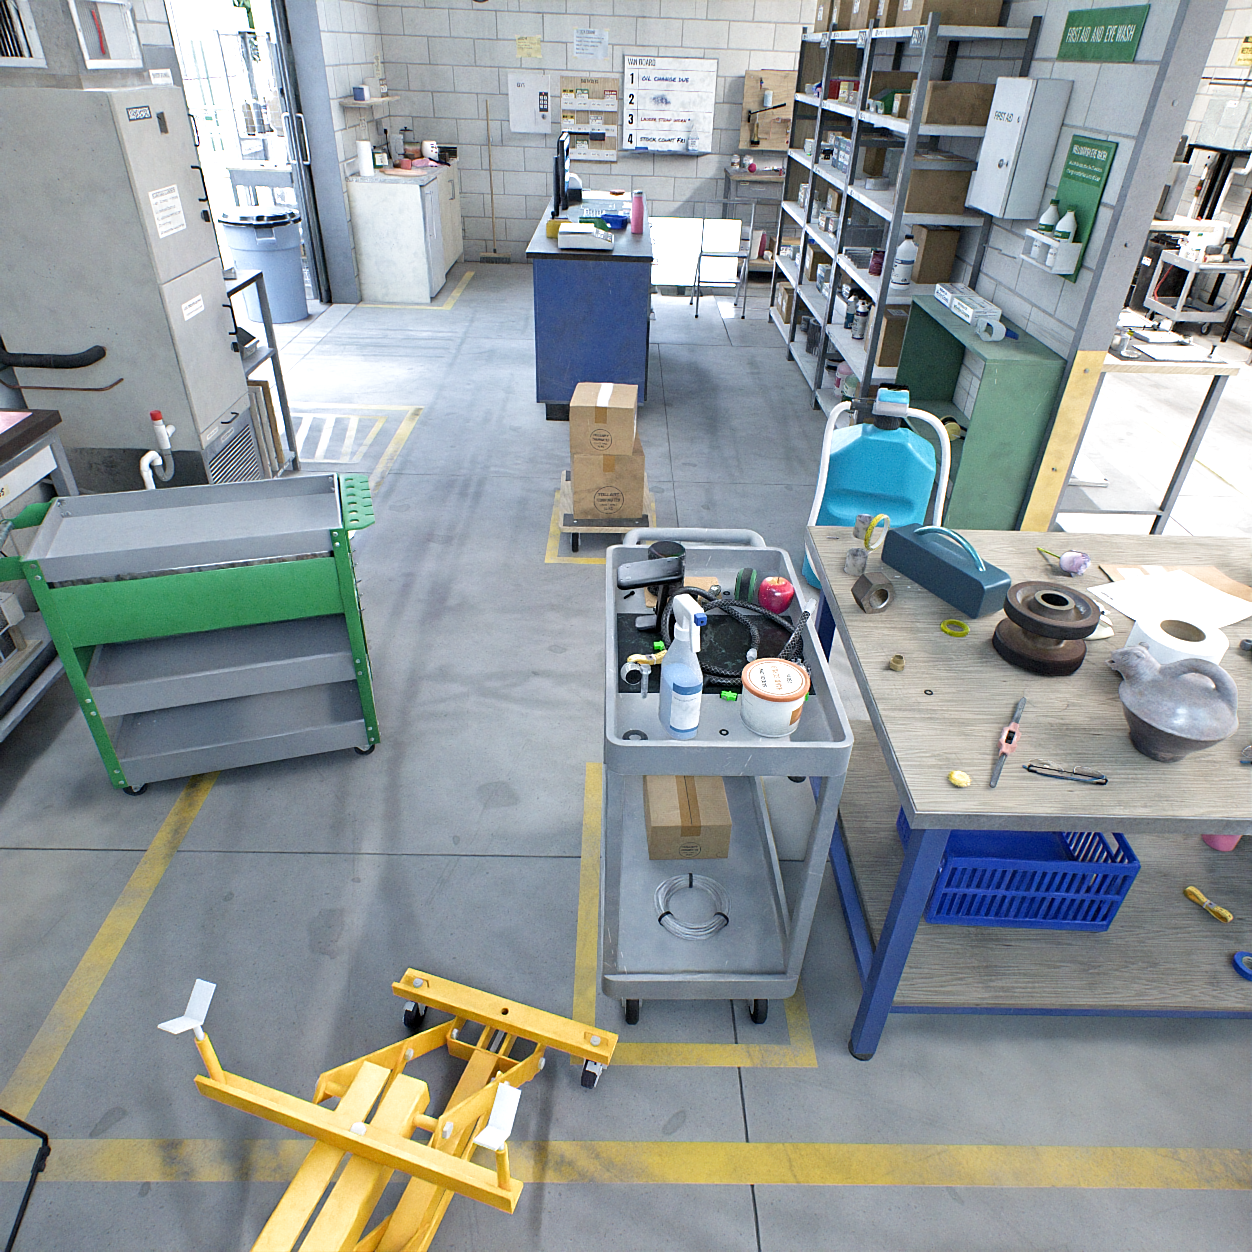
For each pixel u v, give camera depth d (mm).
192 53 19417
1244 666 1750
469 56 7587
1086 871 1805
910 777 1446
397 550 3665
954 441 3785
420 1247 1396
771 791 2543
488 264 8438
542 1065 1767
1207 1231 1623
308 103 6230
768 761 1457
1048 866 1800
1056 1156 1723
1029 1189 1671
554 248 4583
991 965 1838
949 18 3721
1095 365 3126
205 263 3068
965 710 1600
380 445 4603
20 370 2923
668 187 8171
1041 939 1897
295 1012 1919
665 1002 1969
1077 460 3850
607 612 1762
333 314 6728
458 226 8162
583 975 2019
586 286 4586
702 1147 1712
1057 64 3308
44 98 2490
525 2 7378
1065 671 1687
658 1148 1708
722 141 7963
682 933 1927
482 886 2221
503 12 7415
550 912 2162
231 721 2606
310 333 6279
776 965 1895
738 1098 1795
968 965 1836
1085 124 3096
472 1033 1892
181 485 3161
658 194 8203
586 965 2041
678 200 8234
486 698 2858
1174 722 1418
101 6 2573
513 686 2917
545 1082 1808
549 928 2123
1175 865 2088
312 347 6001
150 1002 1928
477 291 7513
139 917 2111
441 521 3900
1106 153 2933
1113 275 2958
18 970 1983
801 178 6428
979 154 4003
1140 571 2053
